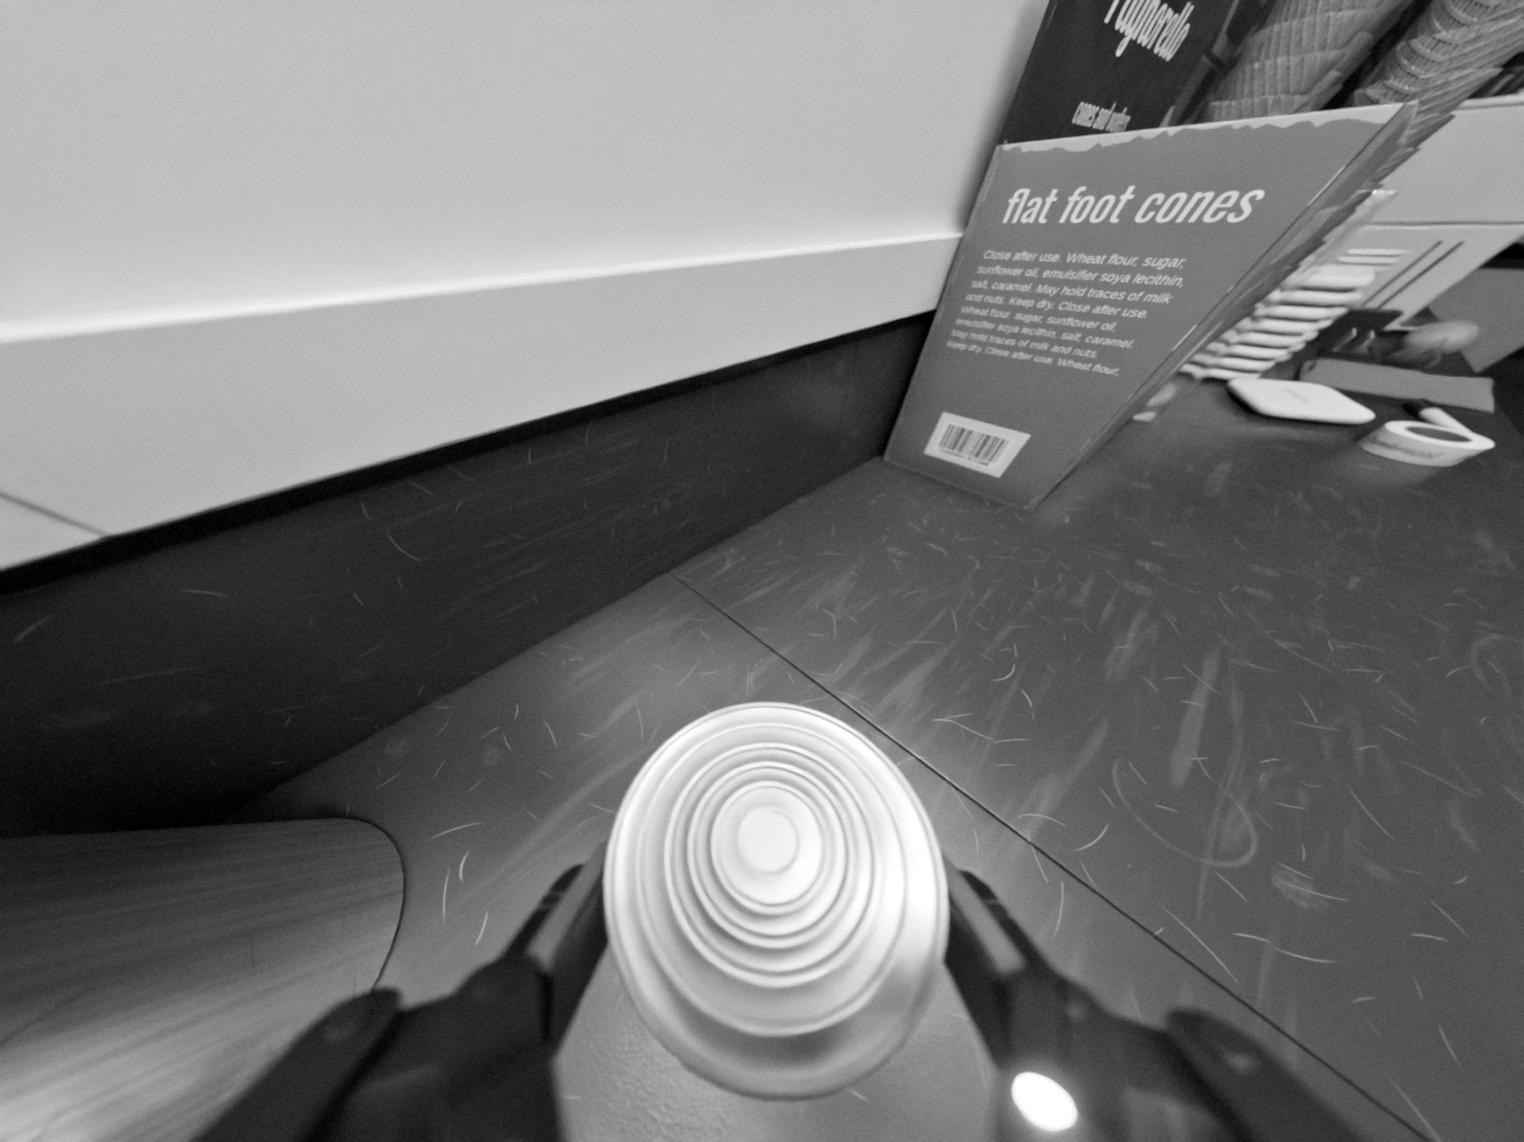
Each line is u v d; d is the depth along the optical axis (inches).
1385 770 7.85
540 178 4.99
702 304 7.00
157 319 3.54
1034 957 2.89
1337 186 6.74
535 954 2.81
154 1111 3.77
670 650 10.37
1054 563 12.55
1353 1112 4.93
